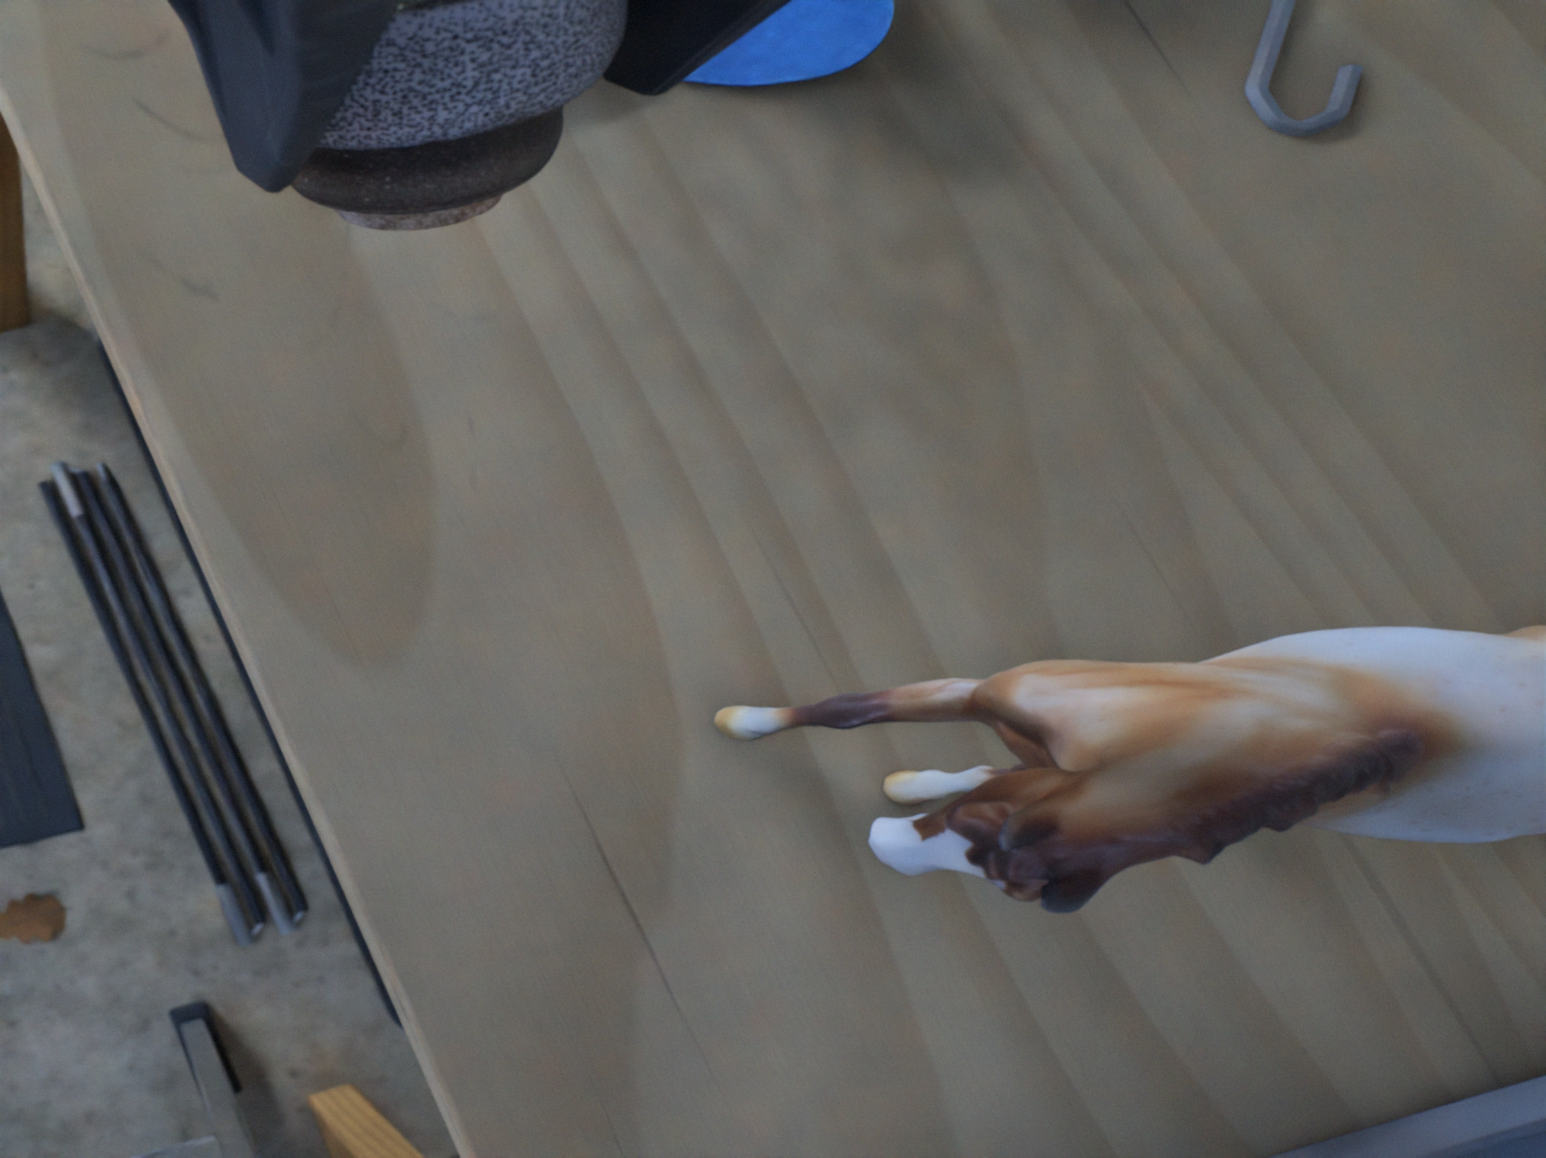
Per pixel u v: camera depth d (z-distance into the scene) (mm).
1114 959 355
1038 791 233
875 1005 353
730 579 380
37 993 1105
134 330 398
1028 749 283
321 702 371
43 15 424
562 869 361
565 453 389
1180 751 229
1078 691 269
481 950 356
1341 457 390
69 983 1107
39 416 1227
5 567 1192
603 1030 351
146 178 410
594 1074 348
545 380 395
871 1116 346
